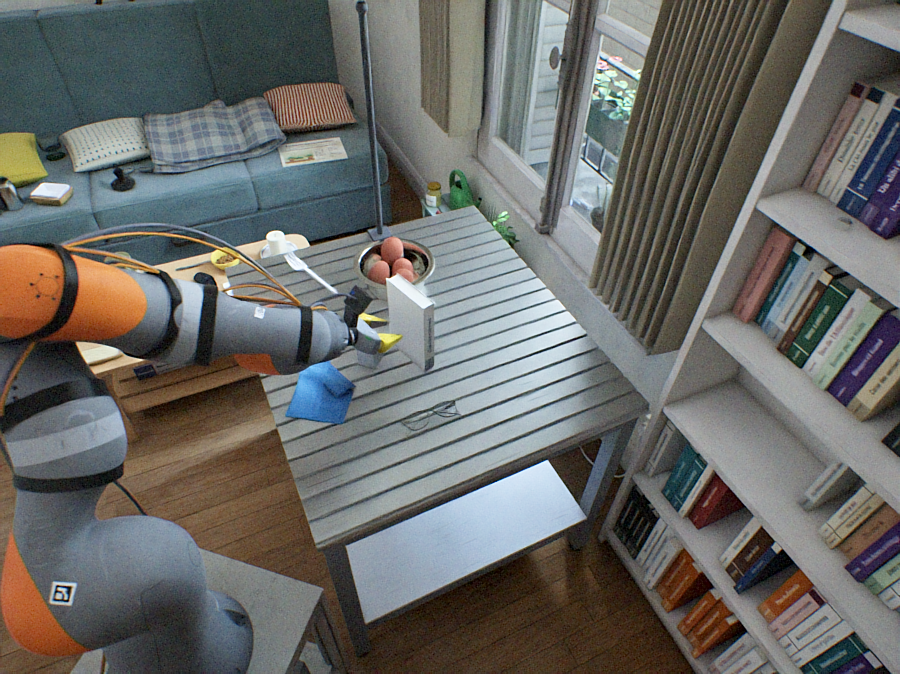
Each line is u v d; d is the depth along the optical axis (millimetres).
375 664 1629
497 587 1784
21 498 772
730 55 1020
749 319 1161
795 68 989
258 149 2641
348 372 1382
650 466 1561
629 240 1450
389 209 2949
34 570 764
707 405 1376
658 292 1403
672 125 1202
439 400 1331
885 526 1032
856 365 981
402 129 3232
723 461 1270
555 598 1766
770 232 1050
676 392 1352
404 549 1618
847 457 961
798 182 989
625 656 1659
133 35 2647
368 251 1590
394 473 1197
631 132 1317
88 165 2475
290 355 1000
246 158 2662
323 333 1046
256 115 2656
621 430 1387
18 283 707
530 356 1448
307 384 1349
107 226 2404
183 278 2130
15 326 725
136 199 2411
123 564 794
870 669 1090
